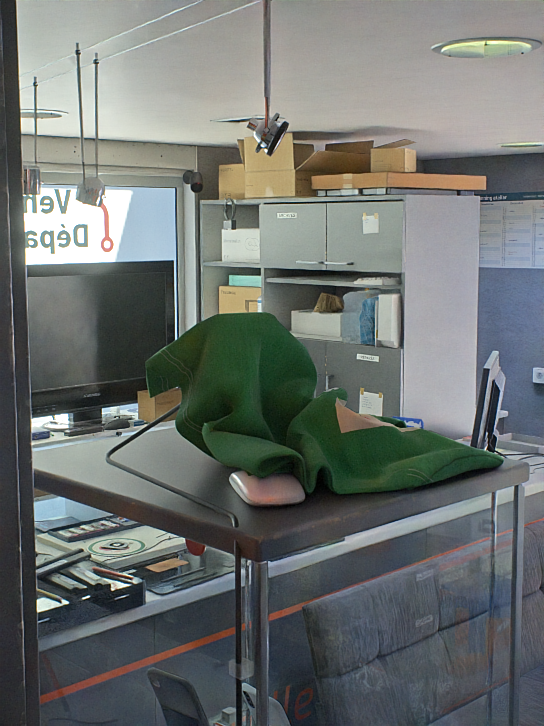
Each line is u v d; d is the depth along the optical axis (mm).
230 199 4900
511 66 2595
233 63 2523
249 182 4549
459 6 1876
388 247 4264
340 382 4525
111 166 4802
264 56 1446
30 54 2390
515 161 5891
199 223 5189
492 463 1071
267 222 4760
